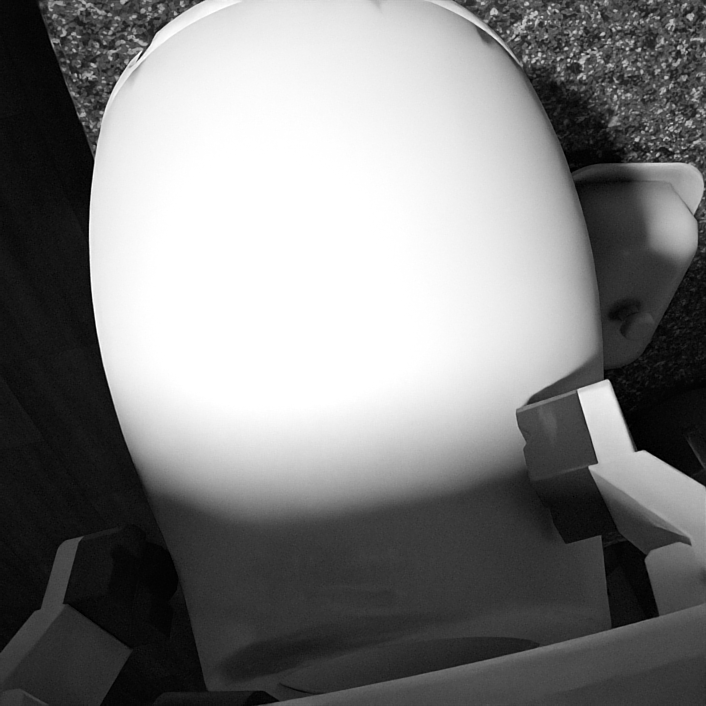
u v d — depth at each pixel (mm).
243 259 140
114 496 2247
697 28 460
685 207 525
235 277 139
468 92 165
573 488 114
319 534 119
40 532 2300
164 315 145
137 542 145
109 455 2102
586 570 128
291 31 168
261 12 175
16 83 1292
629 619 2387
